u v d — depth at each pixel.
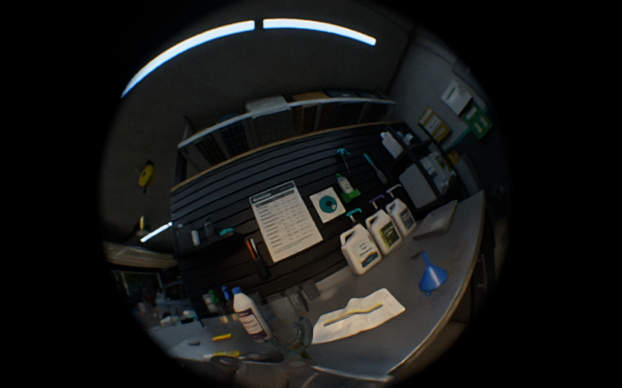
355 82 1.215
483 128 0.420
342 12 0.349
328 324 0.282
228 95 0.840
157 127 0.607
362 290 0.424
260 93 0.982
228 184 0.848
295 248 0.723
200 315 0.467
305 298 0.606
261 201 0.814
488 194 0.579
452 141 0.927
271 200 0.823
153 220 1.398
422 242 0.457
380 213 0.746
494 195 0.381
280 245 0.722
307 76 0.994
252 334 0.284
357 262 0.602
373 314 0.248
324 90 1.154
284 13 0.328
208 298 0.503
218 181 0.849
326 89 1.150
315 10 0.333
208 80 0.615
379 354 0.108
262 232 0.740
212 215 0.750
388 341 0.130
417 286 0.240
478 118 0.430
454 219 0.366
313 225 0.785
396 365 0.061
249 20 0.308
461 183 0.724
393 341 0.123
